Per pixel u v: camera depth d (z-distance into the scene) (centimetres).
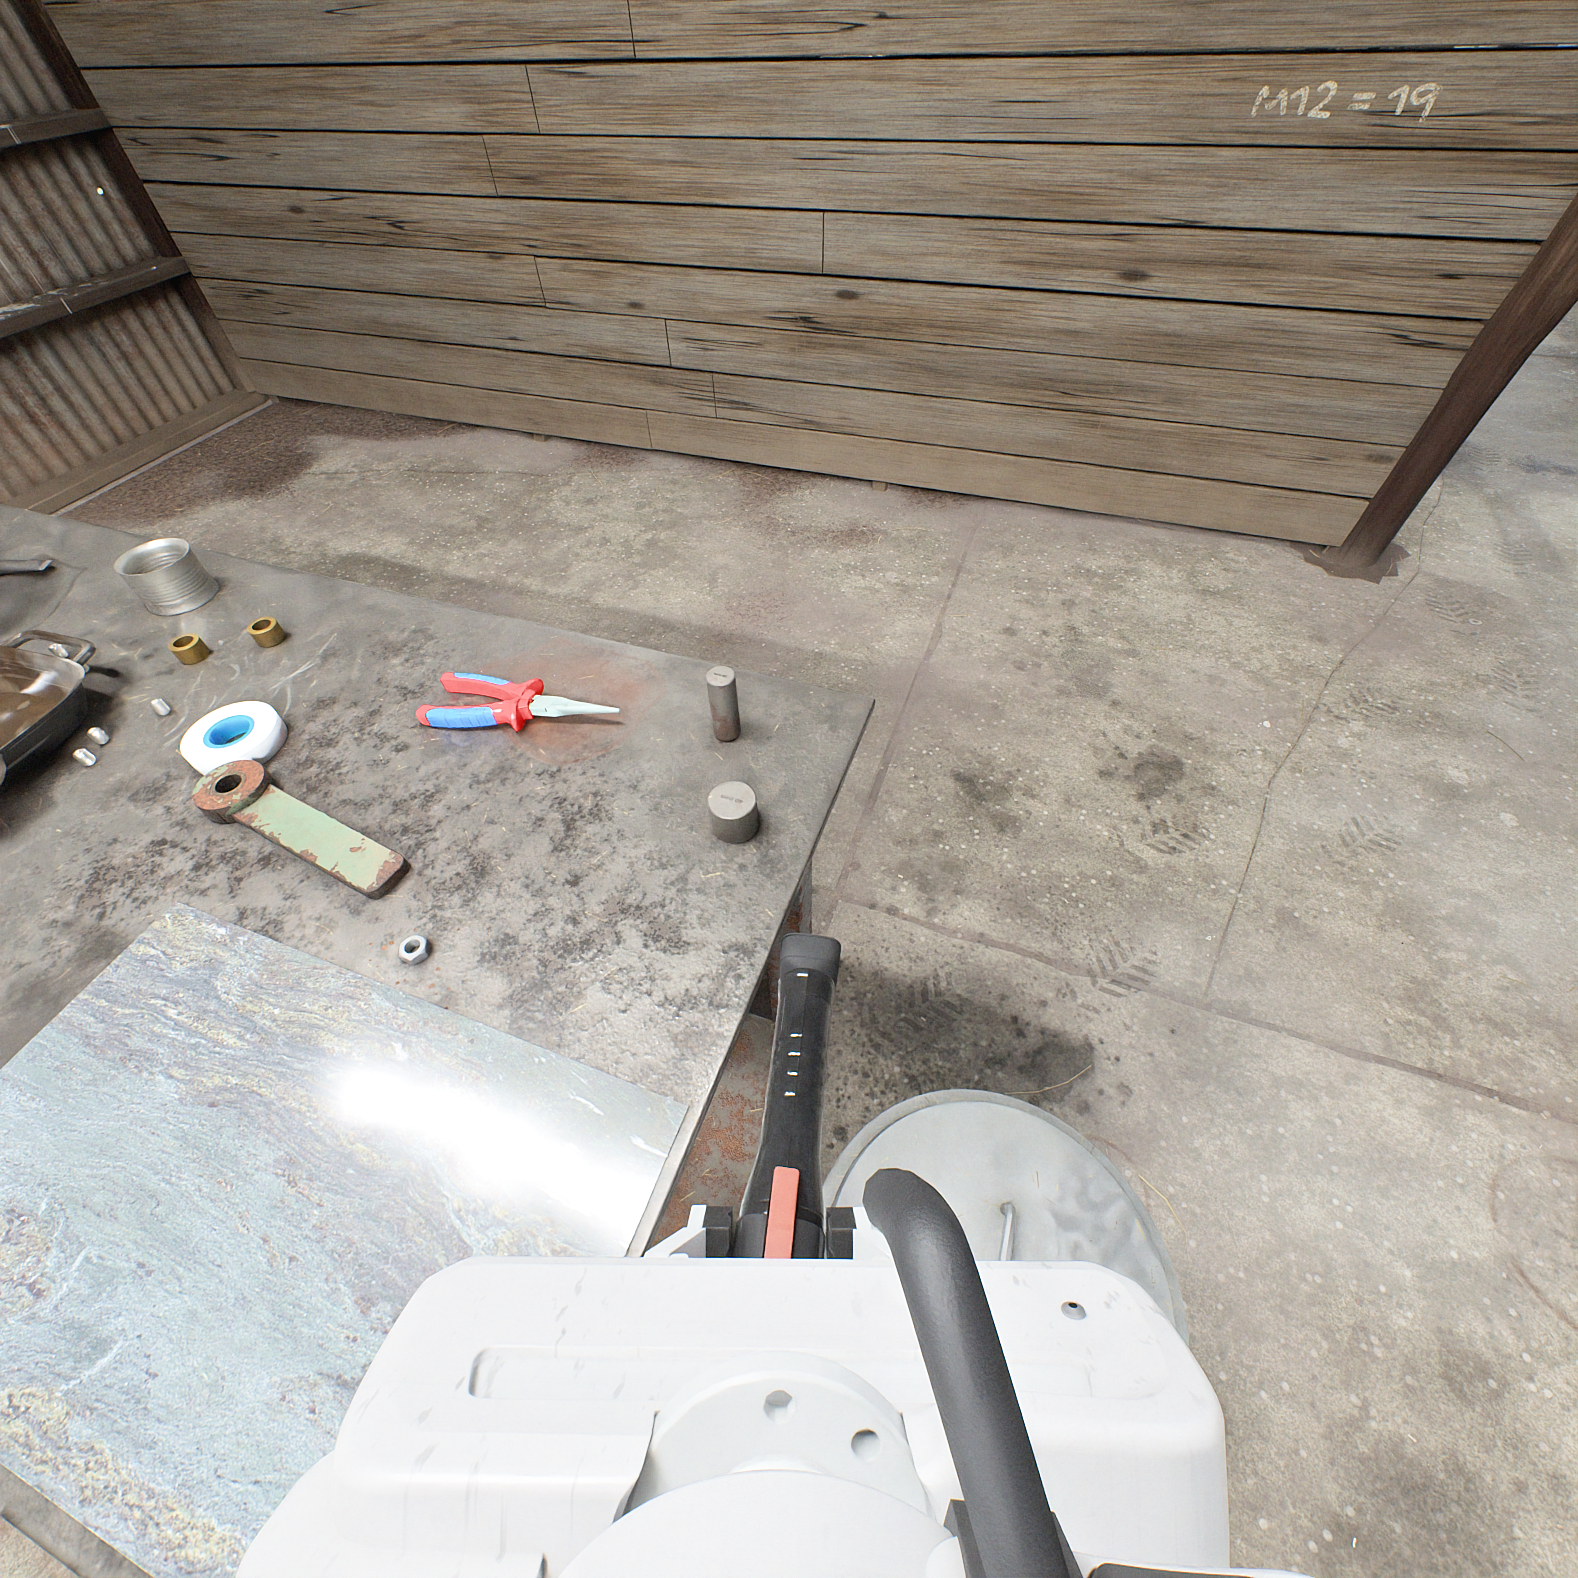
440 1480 13.9
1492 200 160.6
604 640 77.0
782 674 200.9
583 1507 13.7
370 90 225.7
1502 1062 126.6
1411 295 176.2
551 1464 14.1
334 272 276.7
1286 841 158.4
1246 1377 100.7
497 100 215.3
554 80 206.6
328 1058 48.5
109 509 278.5
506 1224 41.8
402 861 57.6
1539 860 152.8
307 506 274.3
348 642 78.5
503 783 64.3
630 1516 10.9
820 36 180.1
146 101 253.9
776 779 63.3
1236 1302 106.2
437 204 244.0
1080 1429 13.8
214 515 272.5
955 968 142.1
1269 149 167.1
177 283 306.1
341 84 227.4
